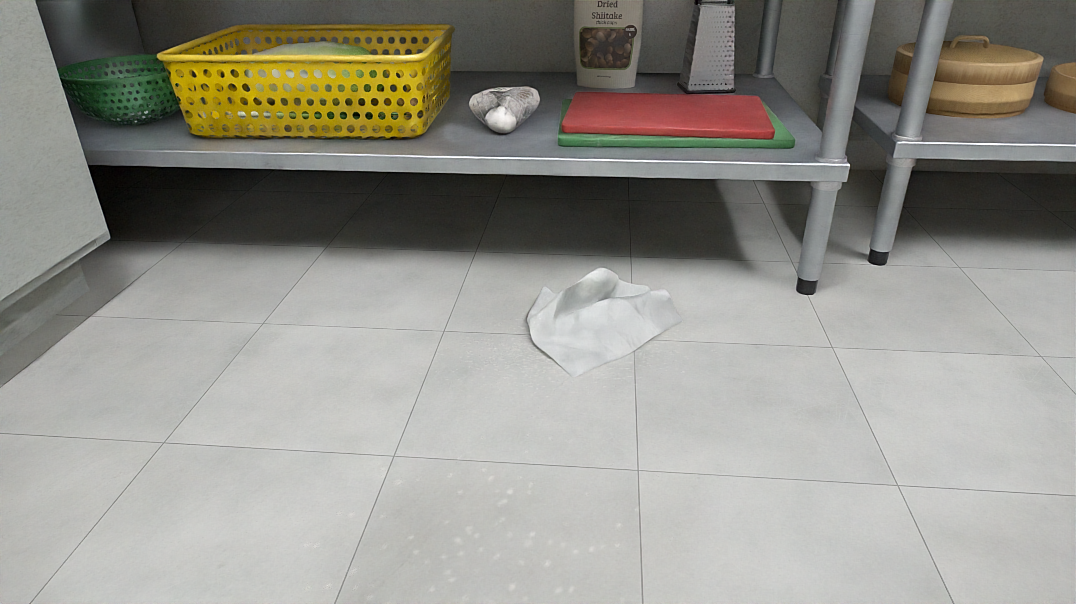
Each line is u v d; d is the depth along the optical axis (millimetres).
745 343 1147
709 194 1719
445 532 811
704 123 1262
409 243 1492
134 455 929
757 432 957
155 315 1243
